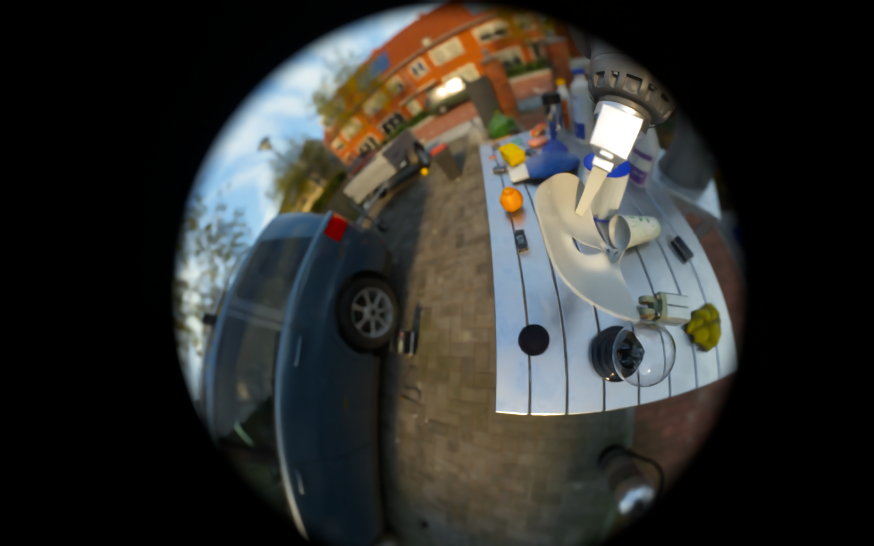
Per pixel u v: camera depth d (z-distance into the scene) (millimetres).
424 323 1380
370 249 1298
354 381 962
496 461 719
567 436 611
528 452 670
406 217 2273
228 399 465
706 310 105
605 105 55
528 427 737
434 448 923
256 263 872
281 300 1489
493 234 448
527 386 278
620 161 89
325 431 642
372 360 1175
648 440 346
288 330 655
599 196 249
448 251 1546
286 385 557
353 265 1138
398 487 867
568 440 598
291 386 580
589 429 569
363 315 1236
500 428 807
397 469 955
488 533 441
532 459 637
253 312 525
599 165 106
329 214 994
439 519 608
